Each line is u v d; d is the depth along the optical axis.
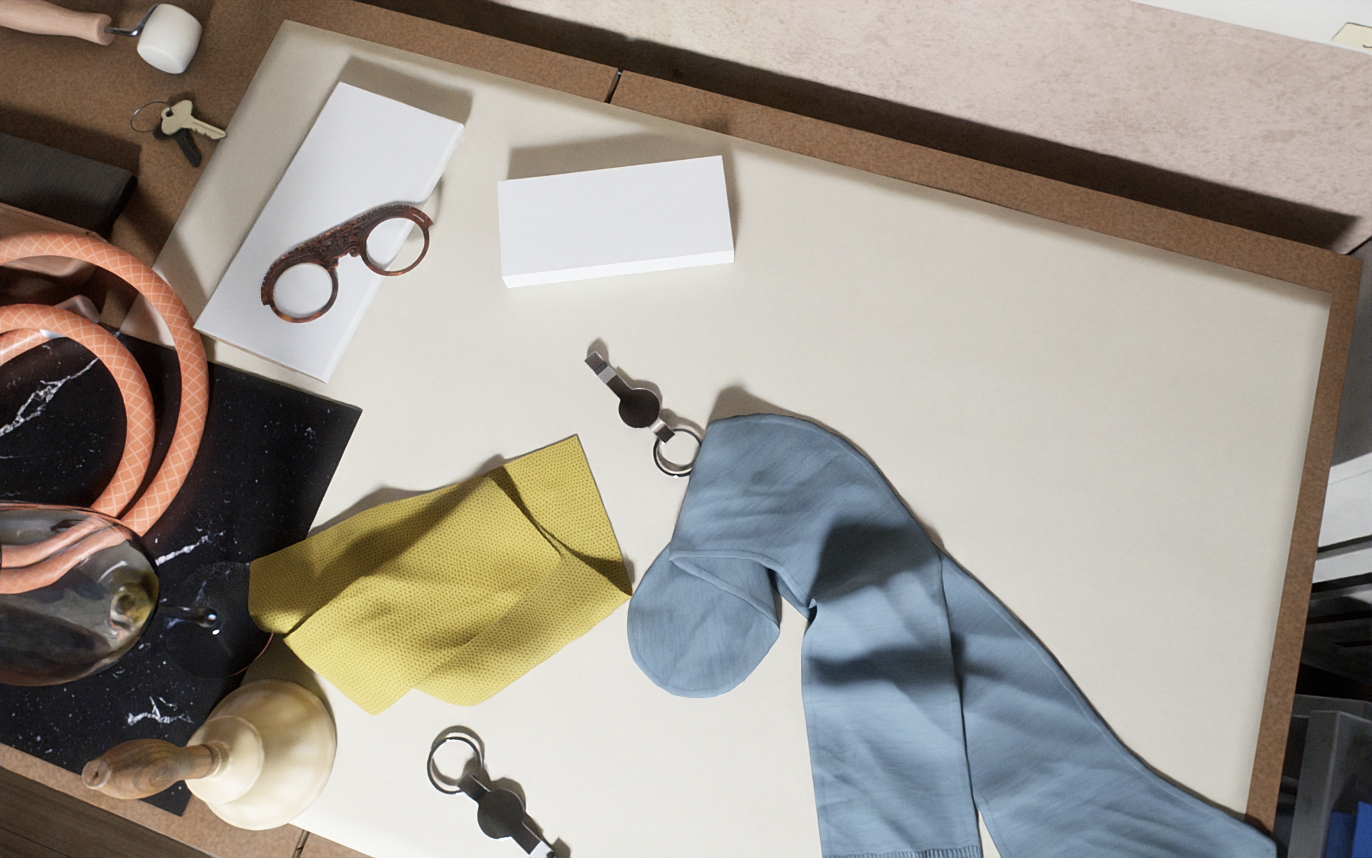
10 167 0.678
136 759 0.430
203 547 0.606
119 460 0.626
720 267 0.641
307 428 0.625
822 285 0.634
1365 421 0.597
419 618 0.566
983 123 0.685
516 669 0.560
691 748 0.555
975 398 0.605
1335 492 0.653
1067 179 0.714
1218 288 0.617
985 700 0.546
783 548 0.568
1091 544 0.575
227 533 0.608
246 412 0.631
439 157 0.660
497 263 0.652
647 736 0.558
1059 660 0.557
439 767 0.560
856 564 0.573
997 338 0.616
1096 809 0.531
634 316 0.635
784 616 0.573
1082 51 0.590
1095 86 0.614
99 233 0.668
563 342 0.633
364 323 0.646
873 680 0.545
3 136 0.689
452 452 0.615
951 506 0.586
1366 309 0.636
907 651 0.557
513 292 0.645
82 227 0.660
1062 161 0.696
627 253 0.628
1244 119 0.598
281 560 0.596
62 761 0.573
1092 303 0.619
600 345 0.631
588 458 0.609
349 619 0.556
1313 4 0.481
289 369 0.634
